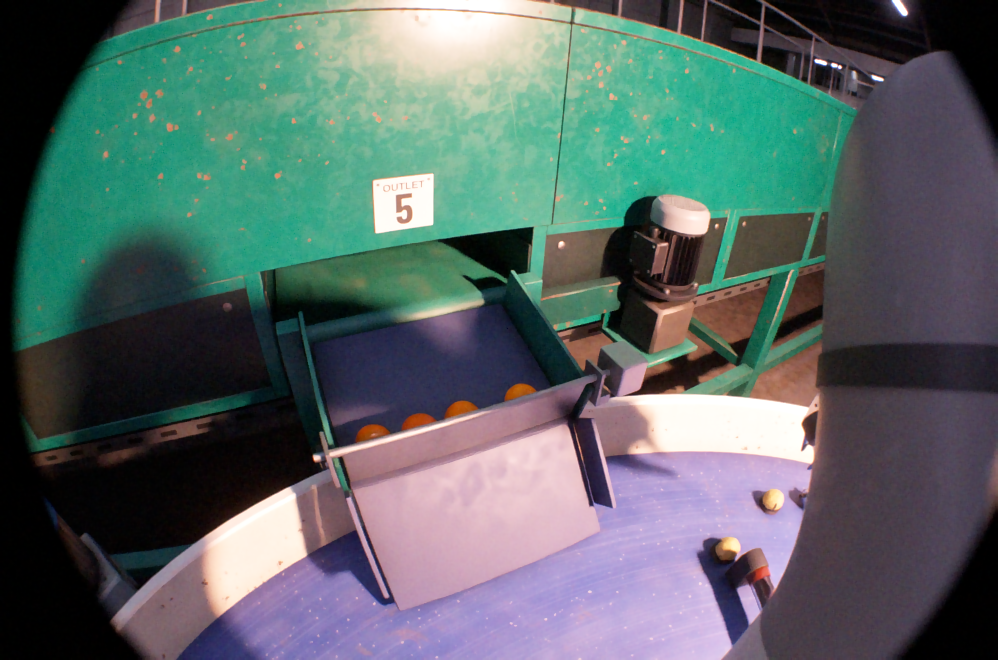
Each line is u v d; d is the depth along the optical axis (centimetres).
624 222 96.5
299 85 52.5
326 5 47.5
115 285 49.9
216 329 64.3
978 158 6.8
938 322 7.9
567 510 71.7
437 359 78.0
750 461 92.0
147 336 57.2
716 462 91.9
